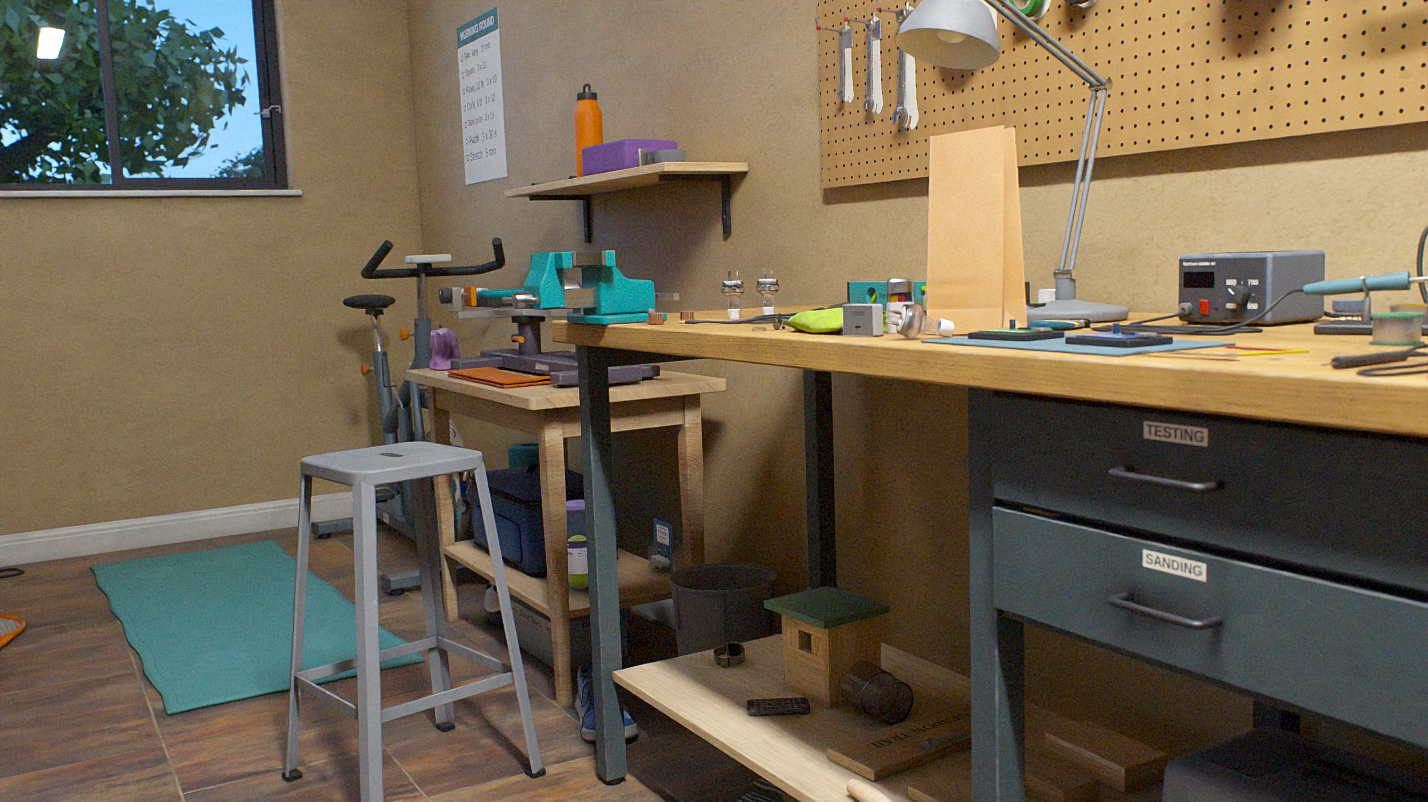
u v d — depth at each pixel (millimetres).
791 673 2188
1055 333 1379
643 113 3251
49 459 4411
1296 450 1011
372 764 2181
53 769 2536
